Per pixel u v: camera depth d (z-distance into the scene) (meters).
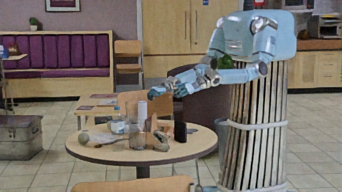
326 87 7.849
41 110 6.744
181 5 7.821
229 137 2.985
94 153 2.254
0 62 6.027
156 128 2.502
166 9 7.807
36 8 7.590
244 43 2.750
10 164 4.441
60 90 7.282
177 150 2.283
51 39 7.568
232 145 2.947
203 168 4.244
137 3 7.716
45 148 4.918
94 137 2.519
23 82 7.204
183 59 7.987
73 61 7.616
